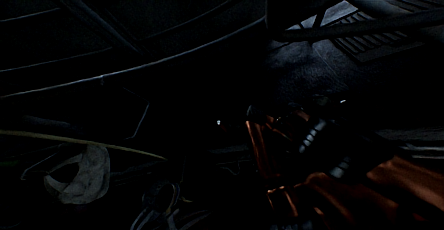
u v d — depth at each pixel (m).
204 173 1.120
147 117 1.379
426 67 0.823
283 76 1.060
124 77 0.443
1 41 1.934
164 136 1.181
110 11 1.590
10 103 0.535
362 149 0.209
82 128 1.604
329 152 0.224
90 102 1.887
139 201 1.579
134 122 1.400
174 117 1.248
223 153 1.182
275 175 0.335
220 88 1.249
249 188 1.374
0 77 2.367
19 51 2.022
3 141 1.203
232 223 1.298
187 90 1.413
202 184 1.049
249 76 1.197
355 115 0.781
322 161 0.229
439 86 0.563
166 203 0.750
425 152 0.884
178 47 1.887
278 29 0.304
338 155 0.219
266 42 1.369
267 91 1.034
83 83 0.474
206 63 1.572
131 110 1.535
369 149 0.208
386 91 0.807
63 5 0.960
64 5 0.963
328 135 0.226
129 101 1.650
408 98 0.638
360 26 0.295
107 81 0.458
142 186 1.827
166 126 1.217
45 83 2.457
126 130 1.368
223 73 1.358
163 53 1.962
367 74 0.883
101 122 1.570
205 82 1.382
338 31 0.300
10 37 1.889
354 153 0.213
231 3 0.909
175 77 1.653
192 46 1.878
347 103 0.824
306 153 0.245
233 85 1.208
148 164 1.226
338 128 0.219
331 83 0.900
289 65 1.100
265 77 1.121
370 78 0.865
